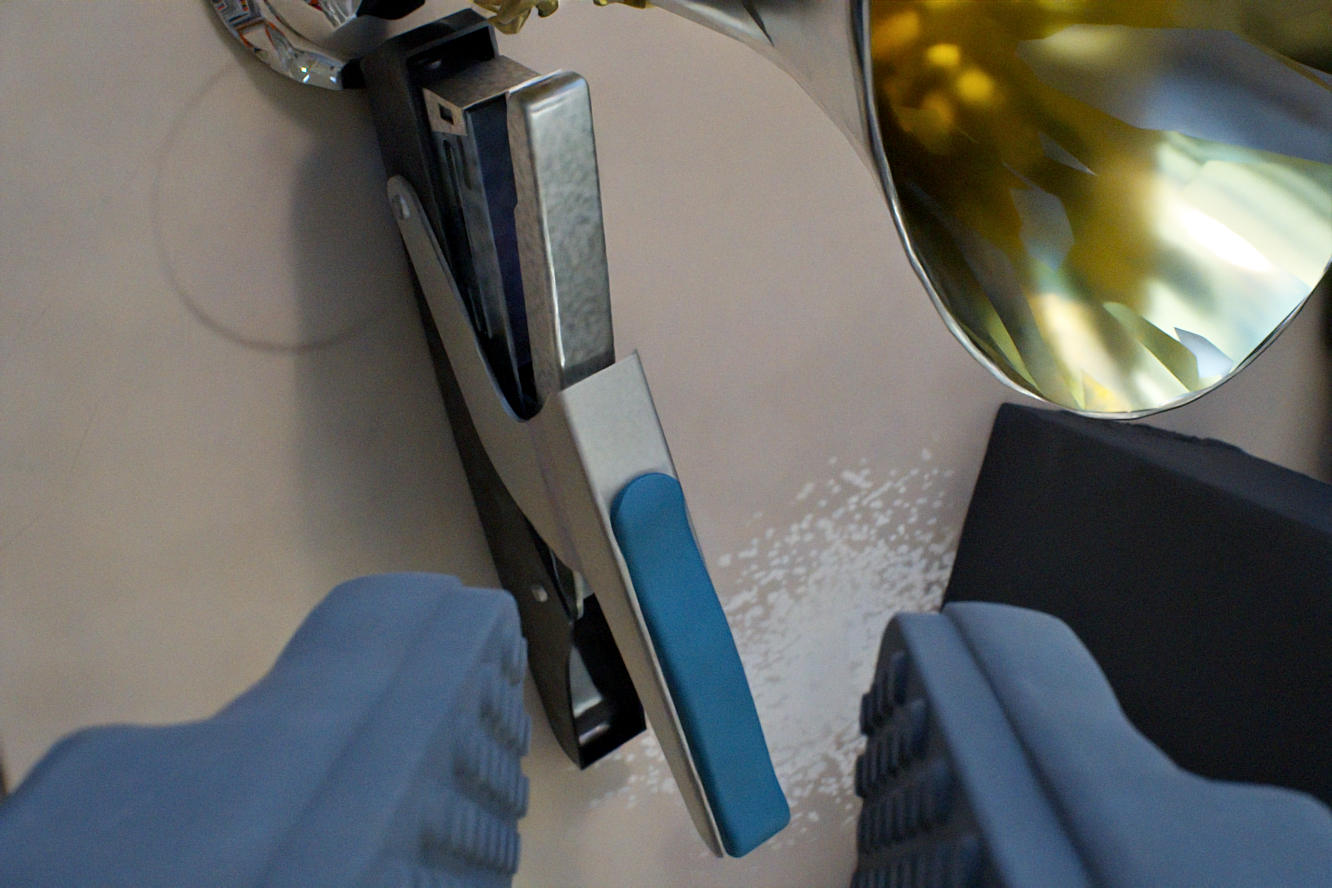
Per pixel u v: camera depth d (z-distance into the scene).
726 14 0.169
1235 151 0.163
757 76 0.332
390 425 0.307
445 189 0.266
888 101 0.173
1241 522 0.347
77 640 0.282
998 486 0.407
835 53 0.129
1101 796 0.060
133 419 0.276
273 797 0.057
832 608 0.397
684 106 0.324
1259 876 0.054
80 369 0.267
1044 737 0.068
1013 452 0.403
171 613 0.292
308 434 0.297
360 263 0.292
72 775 0.058
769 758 0.300
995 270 0.150
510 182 0.258
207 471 0.287
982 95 0.173
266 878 0.052
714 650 0.287
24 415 0.263
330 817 0.057
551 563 0.308
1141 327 0.154
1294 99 0.162
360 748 0.064
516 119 0.234
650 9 0.311
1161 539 0.364
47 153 0.252
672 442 0.350
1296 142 0.162
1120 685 0.370
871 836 0.090
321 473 0.301
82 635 0.282
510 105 0.234
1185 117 0.165
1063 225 0.161
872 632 0.407
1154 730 0.361
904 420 0.391
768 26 0.158
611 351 0.271
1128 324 0.154
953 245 0.148
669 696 0.289
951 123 0.171
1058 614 0.387
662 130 0.322
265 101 0.271
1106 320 0.153
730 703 0.291
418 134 0.260
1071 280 0.156
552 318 0.258
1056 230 0.160
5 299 0.255
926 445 0.398
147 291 0.270
